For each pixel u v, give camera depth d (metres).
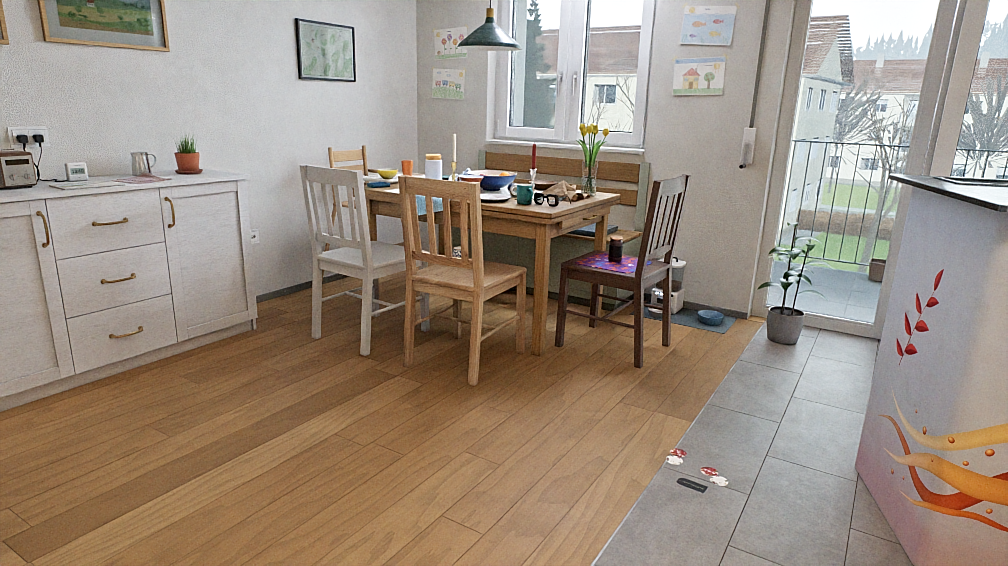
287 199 3.972
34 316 2.529
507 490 2.095
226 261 3.226
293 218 4.037
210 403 2.625
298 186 4.027
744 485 2.161
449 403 2.684
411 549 1.808
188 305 3.089
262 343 3.274
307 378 2.883
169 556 1.753
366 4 4.249
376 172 4.253
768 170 3.615
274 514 1.942
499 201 3.241
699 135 3.776
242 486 2.076
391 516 1.948
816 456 2.355
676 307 3.897
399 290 4.246
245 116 3.622
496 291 2.914
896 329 2.038
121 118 3.056
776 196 3.713
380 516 1.946
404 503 2.012
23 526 1.856
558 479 2.165
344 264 3.146
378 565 1.742
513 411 2.631
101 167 3.017
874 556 1.834
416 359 3.129
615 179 4.093
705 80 3.688
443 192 2.675
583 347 3.344
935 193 1.854
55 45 2.772
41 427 2.401
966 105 3.086
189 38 3.270
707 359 3.233
